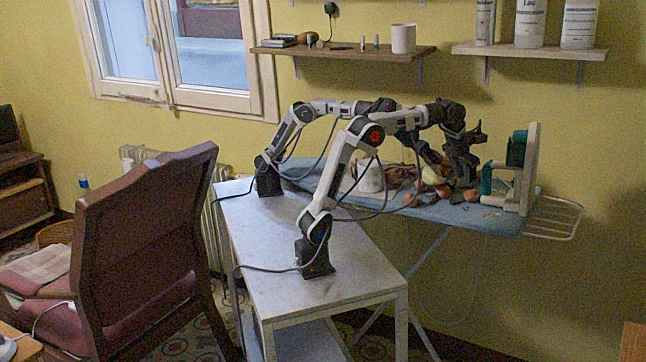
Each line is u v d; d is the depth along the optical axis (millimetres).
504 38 1650
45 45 2964
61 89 3038
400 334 1413
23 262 2462
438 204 1631
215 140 2512
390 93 1930
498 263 1948
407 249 2146
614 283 1747
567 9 1449
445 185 1657
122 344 1907
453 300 2116
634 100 1523
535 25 1496
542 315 1930
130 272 1841
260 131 2338
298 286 1371
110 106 2851
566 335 1908
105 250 1682
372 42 1894
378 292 1338
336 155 1332
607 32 1497
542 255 1845
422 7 1752
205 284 2181
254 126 2346
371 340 2383
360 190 1744
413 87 1873
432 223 2037
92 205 1483
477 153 1836
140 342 1961
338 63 2000
